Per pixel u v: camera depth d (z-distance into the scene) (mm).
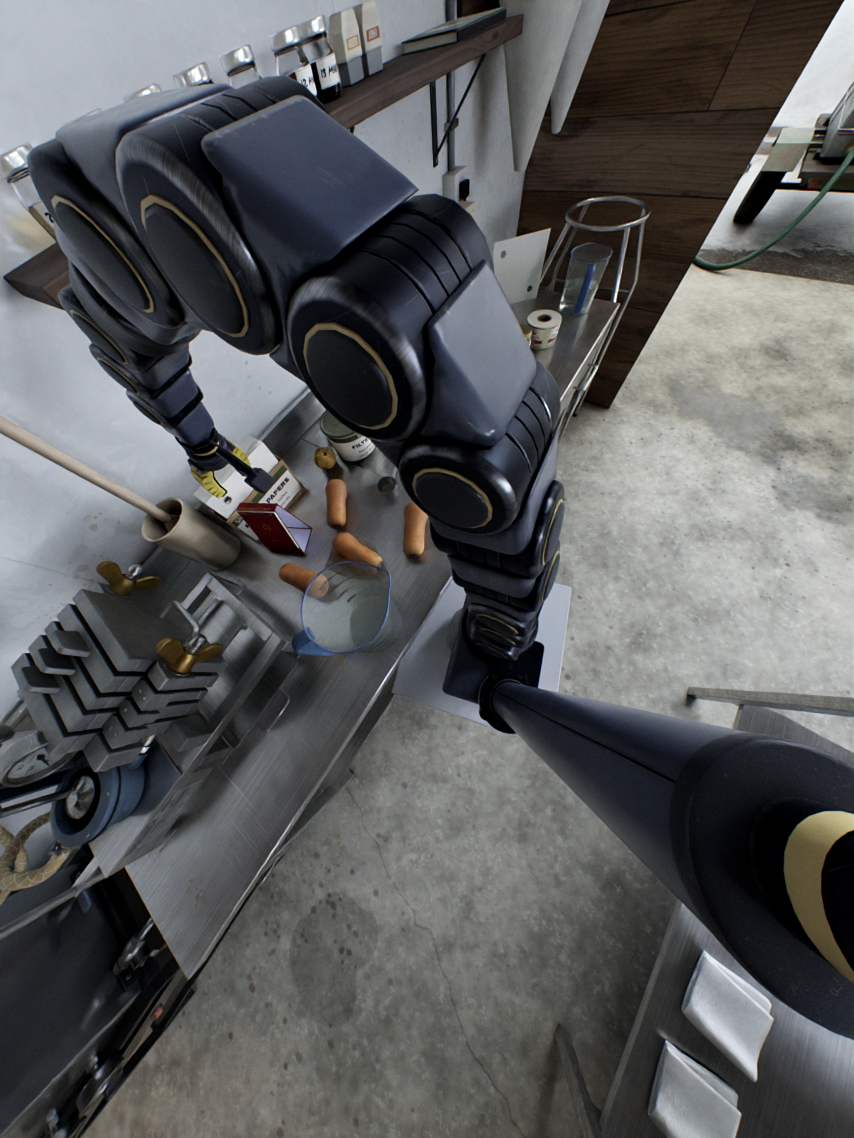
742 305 1981
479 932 967
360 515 710
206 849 482
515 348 90
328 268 64
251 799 504
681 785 63
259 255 66
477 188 971
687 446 1597
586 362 845
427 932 989
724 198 924
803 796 56
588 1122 636
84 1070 537
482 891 1013
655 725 89
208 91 67
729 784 59
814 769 57
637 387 1825
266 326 82
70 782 414
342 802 1202
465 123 795
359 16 438
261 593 671
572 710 144
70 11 288
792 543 1299
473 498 100
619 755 90
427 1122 801
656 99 844
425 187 800
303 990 972
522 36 626
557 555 184
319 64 400
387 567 644
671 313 2060
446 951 960
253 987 994
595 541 1472
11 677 543
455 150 816
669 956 735
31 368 396
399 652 569
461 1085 823
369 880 1079
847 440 1449
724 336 1887
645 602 1317
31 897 625
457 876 1043
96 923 657
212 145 56
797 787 57
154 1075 930
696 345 1893
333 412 102
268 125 61
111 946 639
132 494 527
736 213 2349
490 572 166
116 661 327
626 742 91
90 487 522
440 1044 867
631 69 826
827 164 1817
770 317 1892
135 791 430
